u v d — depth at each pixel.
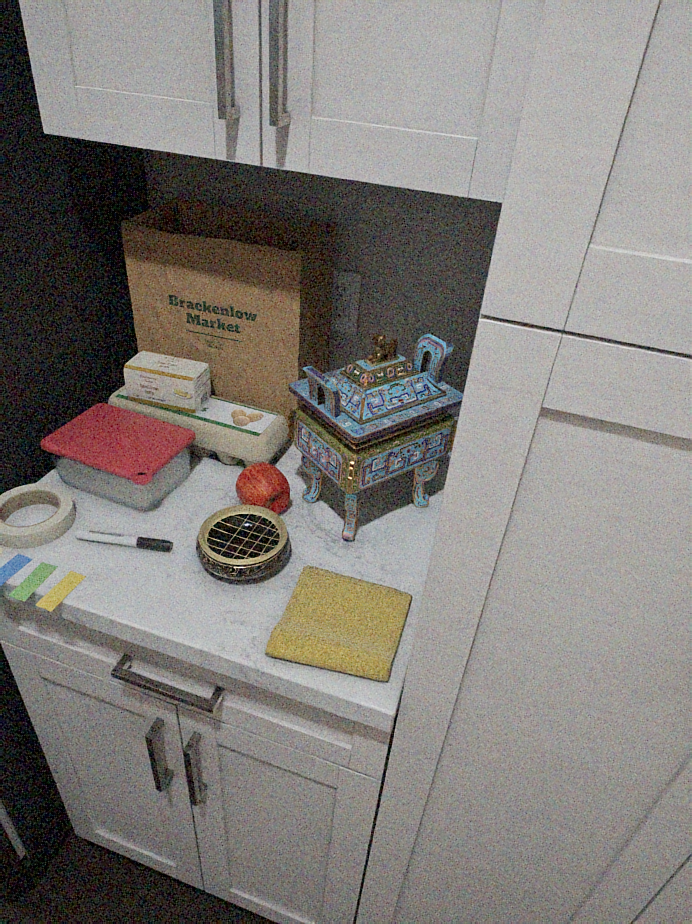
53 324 0.962
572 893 0.824
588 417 0.461
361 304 1.148
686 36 0.330
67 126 0.779
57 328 0.972
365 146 0.681
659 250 0.388
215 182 1.112
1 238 0.833
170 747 0.955
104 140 0.773
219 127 0.720
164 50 0.699
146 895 1.332
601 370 0.434
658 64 0.340
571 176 0.376
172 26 0.683
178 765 0.980
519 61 0.596
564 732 0.657
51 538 0.870
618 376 0.432
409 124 0.660
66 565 0.840
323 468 0.867
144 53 0.708
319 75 0.663
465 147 0.650
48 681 0.981
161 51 0.701
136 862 1.380
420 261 1.071
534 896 0.859
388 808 0.845
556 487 0.502
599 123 0.358
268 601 0.814
